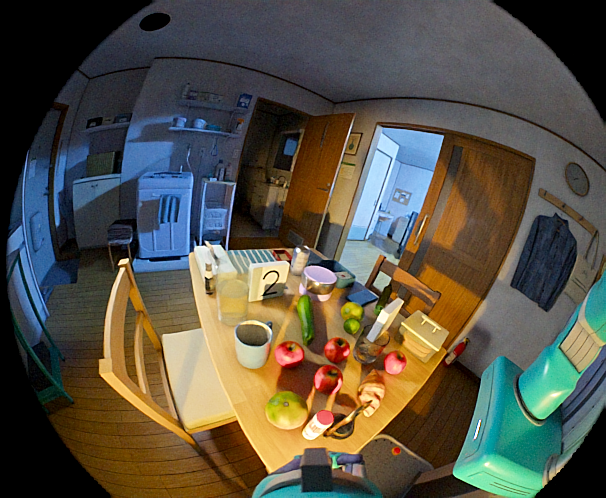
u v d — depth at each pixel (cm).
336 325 61.5
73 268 93.0
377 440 60.3
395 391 41.9
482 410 18.8
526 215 92.7
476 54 39.5
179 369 49.8
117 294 30.8
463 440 71.3
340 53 102.0
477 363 127.1
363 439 28.8
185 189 143.9
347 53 99.9
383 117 181.0
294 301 67.0
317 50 101.9
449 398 108.7
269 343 37.8
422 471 43.0
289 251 103.9
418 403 104.4
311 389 38.5
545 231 77.8
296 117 313.1
